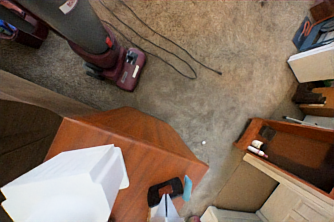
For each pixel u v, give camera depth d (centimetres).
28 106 18.9
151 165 20.9
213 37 68.9
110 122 23.7
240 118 91.1
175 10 60.0
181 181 23.8
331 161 54.9
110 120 24.8
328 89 92.5
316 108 95.3
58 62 52.7
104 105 63.1
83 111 43.2
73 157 14.2
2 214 25.1
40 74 51.9
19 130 19.5
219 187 106.2
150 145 20.7
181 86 71.4
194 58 69.0
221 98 81.7
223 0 64.9
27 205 10.0
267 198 137.3
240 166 106.1
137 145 19.2
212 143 90.5
